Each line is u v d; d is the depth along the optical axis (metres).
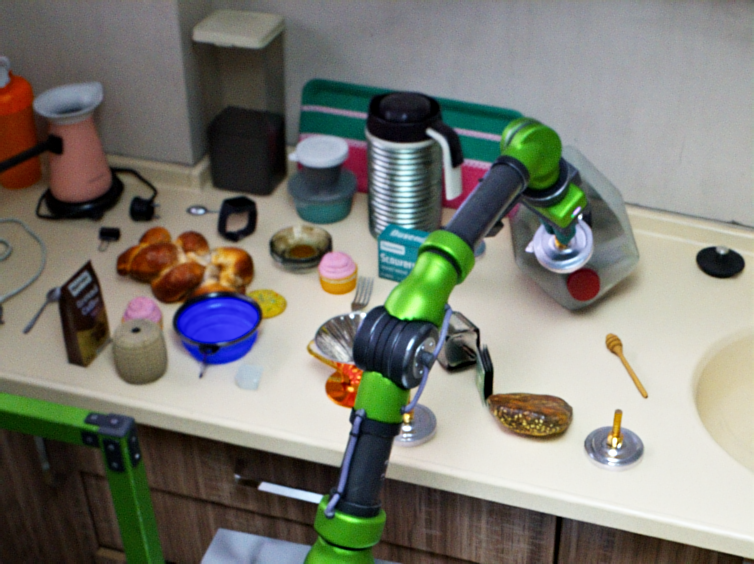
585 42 1.964
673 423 1.810
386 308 1.358
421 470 1.702
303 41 2.058
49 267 1.950
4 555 2.155
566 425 1.722
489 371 1.759
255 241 2.041
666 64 1.962
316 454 1.724
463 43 2.007
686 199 2.119
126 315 1.806
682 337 1.955
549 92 2.037
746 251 2.137
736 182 2.078
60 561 2.127
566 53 1.984
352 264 1.942
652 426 1.801
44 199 2.060
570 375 1.864
